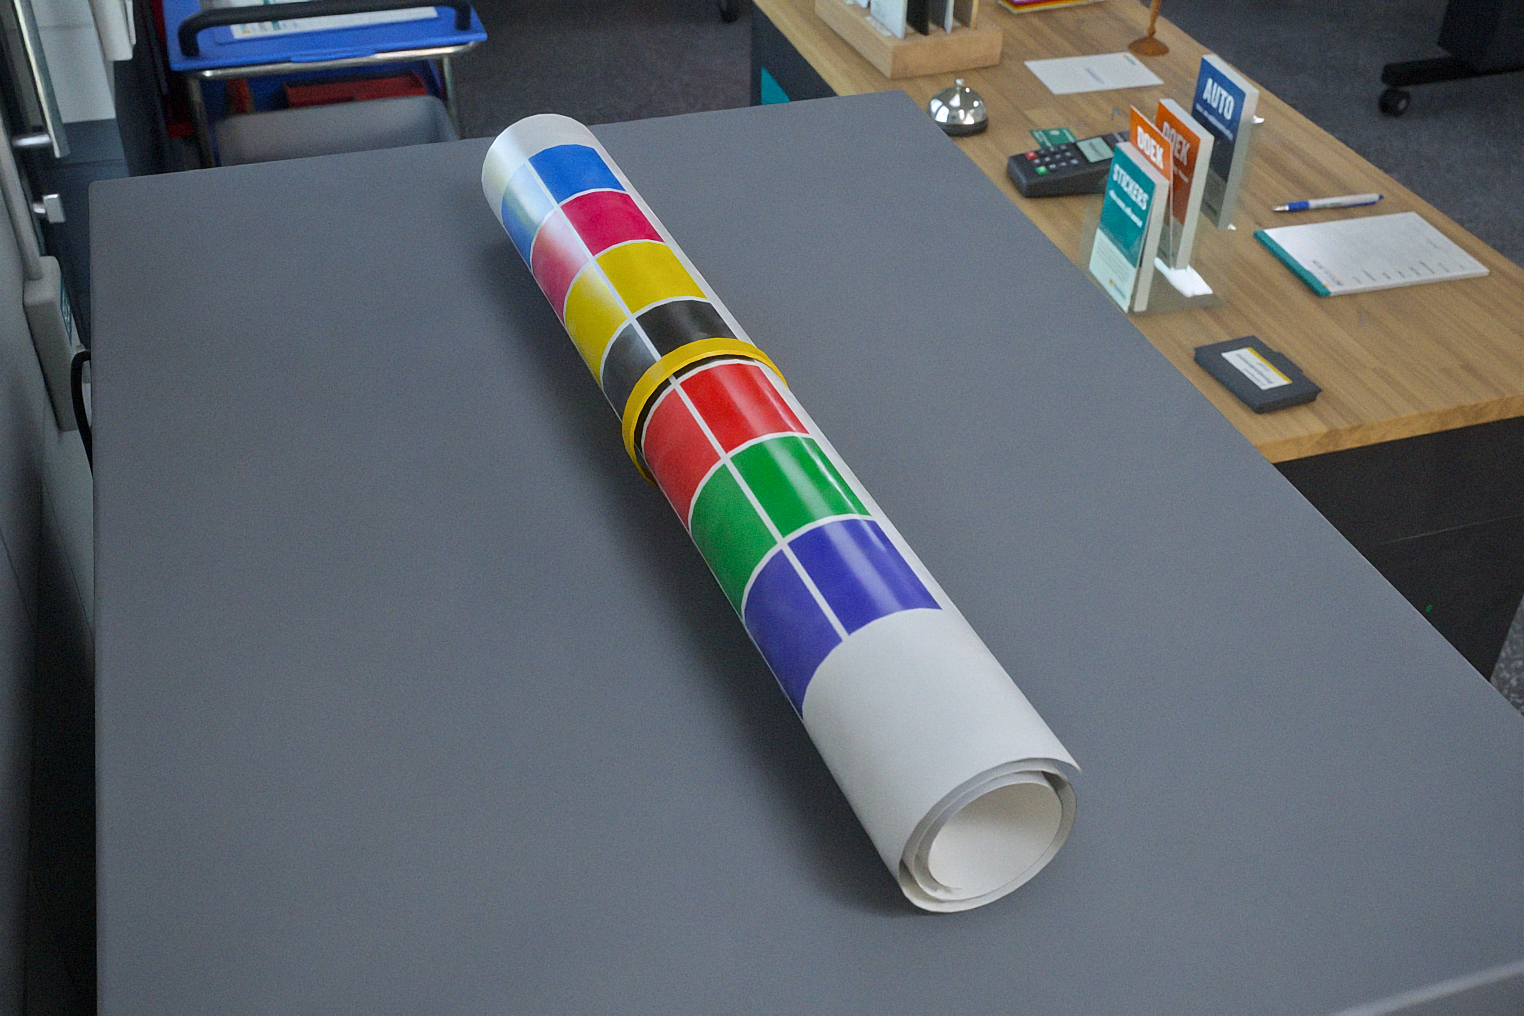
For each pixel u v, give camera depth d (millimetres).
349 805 560
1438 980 511
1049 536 686
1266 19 5116
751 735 590
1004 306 839
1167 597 656
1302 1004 502
